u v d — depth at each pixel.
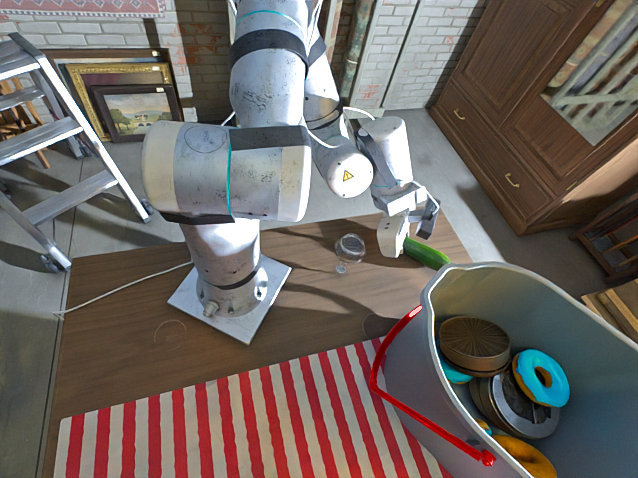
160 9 1.306
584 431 0.512
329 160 0.651
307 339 0.689
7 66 1.076
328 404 0.623
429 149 2.310
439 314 0.703
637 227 1.859
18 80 1.593
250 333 0.666
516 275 0.545
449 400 0.413
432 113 2.518
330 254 0.817
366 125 0.662
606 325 0.500
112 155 1.897
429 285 0.499
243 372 0.636
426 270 0.827
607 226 1.950
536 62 1.691
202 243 0.459
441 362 0.649
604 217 1.785
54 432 0.547
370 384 0.606
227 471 0.546
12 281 1.417
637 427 0.452
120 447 0.546
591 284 1.817
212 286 0.592
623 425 0.470
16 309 1.354
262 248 0.801
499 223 1.990
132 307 0.680
